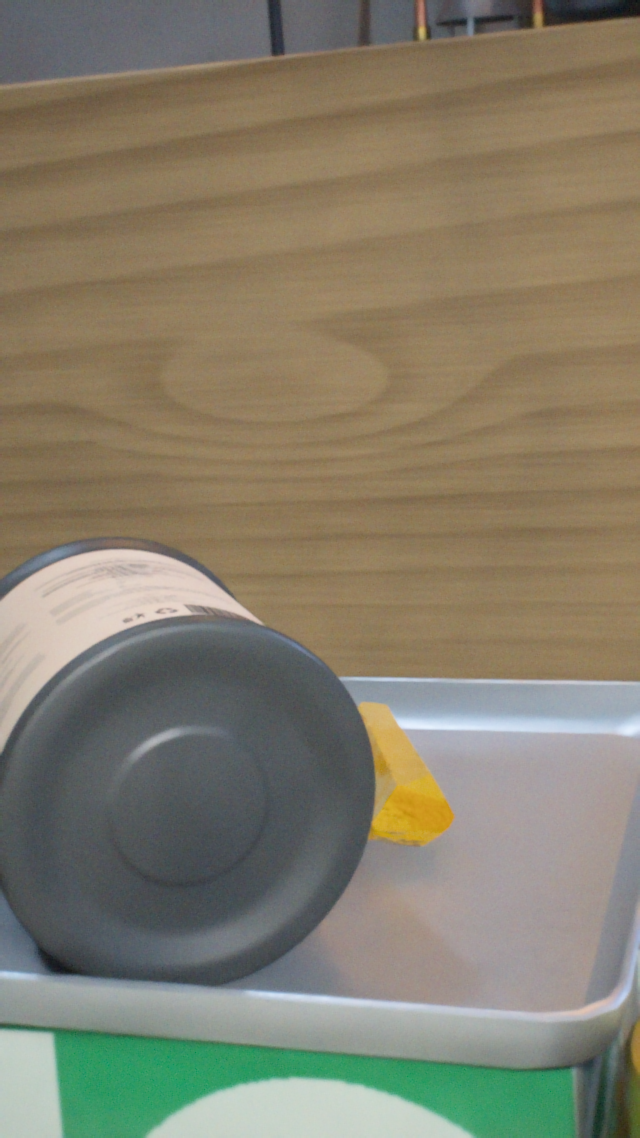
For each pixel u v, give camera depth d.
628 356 0.646
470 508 0.683
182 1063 0.349
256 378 0.697
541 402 0.662
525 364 0.660
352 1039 0.328
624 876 0.396
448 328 0.666
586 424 0.658
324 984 0.360
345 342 0.681
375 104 0.651
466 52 0.635
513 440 0.669
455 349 0.667
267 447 0.704
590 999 0.342
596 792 0.456
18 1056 0.360
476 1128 0.335
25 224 0.712
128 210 0.695
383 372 0.679
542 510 0.673
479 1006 0.345
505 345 0.660
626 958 0.332
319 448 0.697
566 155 0.633
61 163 0.699
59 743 0.339
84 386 0.723
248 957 0.364
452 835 0.434
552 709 0.512
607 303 0.643
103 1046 0.354
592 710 0.508
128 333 0.710
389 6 3.048
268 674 0.352
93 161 0.694
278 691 0.355
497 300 0.656
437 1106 0.336
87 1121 0.358
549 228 0.643
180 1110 0.352
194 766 0.352
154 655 0.341
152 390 0.714
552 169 0.636
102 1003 0.343
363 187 0.661
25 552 0.755
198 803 0.354
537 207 0.642
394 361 0.676
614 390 0.651
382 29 3.063
